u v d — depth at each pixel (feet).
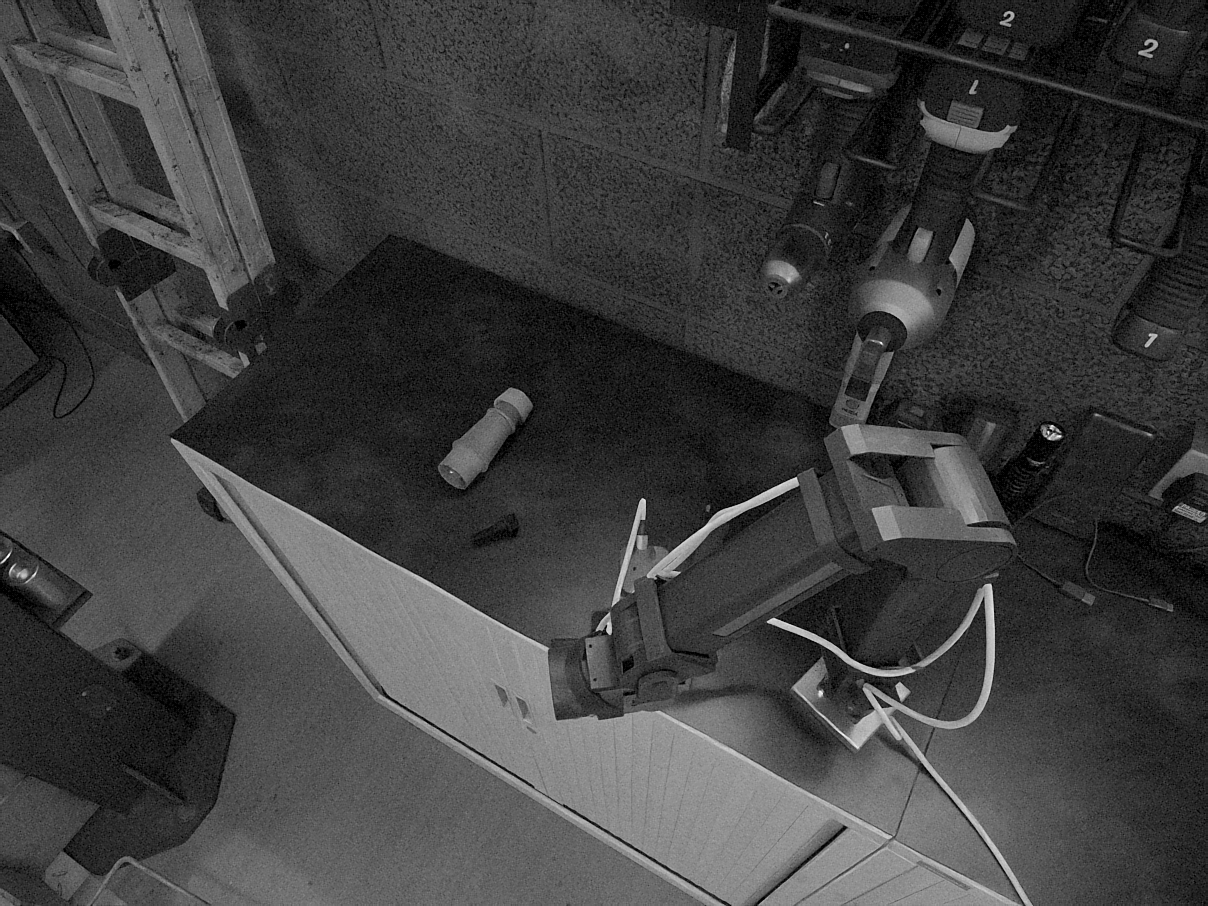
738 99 1.936
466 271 4.070
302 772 6.103
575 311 3.896
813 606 3.004
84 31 4.026
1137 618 2.950
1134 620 2.945
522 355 3.740
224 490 3.804
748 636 2.942
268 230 5.054
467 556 3.149
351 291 4.005
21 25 3.952
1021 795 2.609
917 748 2.648
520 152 3.446
